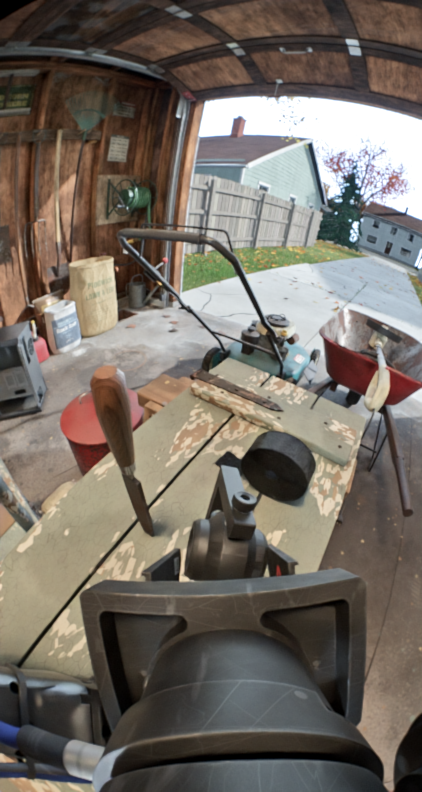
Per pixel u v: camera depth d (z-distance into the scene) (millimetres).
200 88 898
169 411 488
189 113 1183
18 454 1073
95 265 1579
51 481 1030
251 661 55
